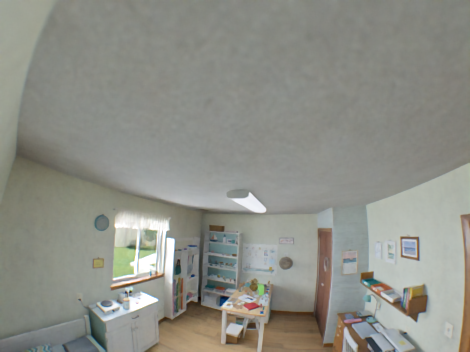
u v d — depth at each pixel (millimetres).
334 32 172
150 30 182
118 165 853
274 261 3210
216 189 1337
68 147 585
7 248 472
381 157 567
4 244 455
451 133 278
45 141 494
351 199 1588
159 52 229
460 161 417
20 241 598
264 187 1193
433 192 740
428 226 767
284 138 526
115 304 1260
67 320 769
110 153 679
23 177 692
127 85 298
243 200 1363
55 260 894
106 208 1645
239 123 462
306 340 1751
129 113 401
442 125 268
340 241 2022
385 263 1342
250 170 853
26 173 721
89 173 1068
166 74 284
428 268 668
